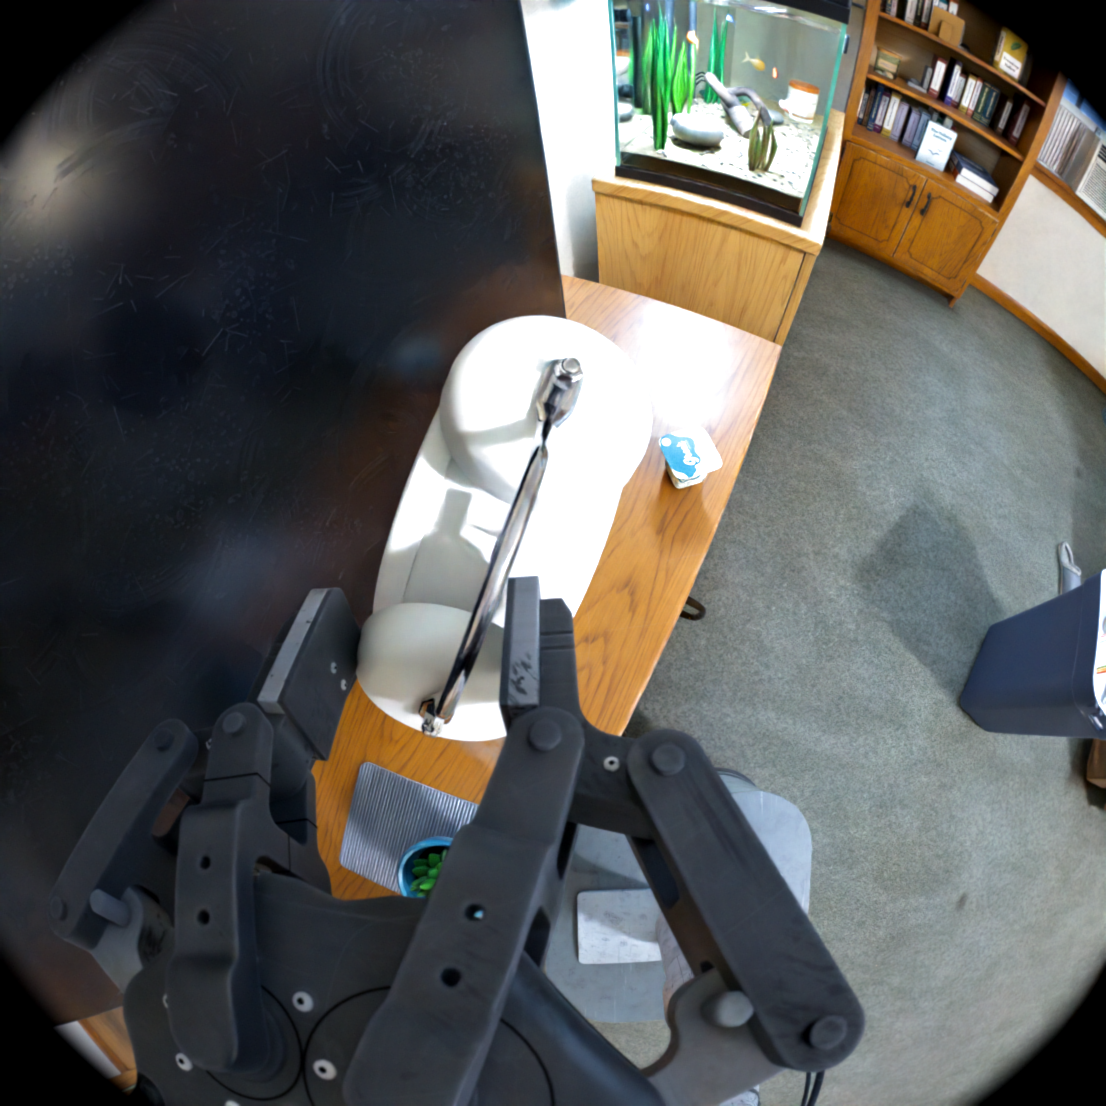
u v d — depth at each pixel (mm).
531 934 62
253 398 219
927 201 977
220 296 167
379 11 117
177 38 51
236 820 51
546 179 356
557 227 749
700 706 1009
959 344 1270
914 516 1088
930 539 1062
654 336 659
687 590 536
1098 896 489
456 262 319
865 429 1187
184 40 55
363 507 361
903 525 1085
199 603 234
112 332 122
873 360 1265
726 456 584
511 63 221
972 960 611
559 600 103
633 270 794
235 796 59
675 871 52
